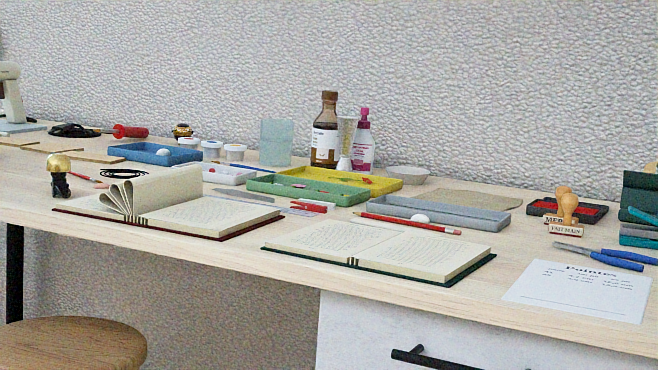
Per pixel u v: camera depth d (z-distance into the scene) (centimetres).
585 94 165.7
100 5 210.3
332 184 153.7
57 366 150.0
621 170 164.7
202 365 211.5
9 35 223.5
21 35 221.9
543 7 166.8
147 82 207.5
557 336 96.6
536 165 171.3
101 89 213.5
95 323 171.1
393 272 107.0
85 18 212.7
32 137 192.0
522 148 172.0
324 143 175.7
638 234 130.3
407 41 179.1
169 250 117.2
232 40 196.3
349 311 110.4
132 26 207.2
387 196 148.0
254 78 195.2
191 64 201.7
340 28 184.9
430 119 179.2
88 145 186.7
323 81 188.2
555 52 167.0
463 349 104.7
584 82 165.5
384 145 184.2
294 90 191.4
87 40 213.3
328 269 107.8
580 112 166.5
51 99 220.5
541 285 107.3
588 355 98.4
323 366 113.1
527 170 172.2
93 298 223.2
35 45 220.4
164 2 202.6
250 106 196.6
